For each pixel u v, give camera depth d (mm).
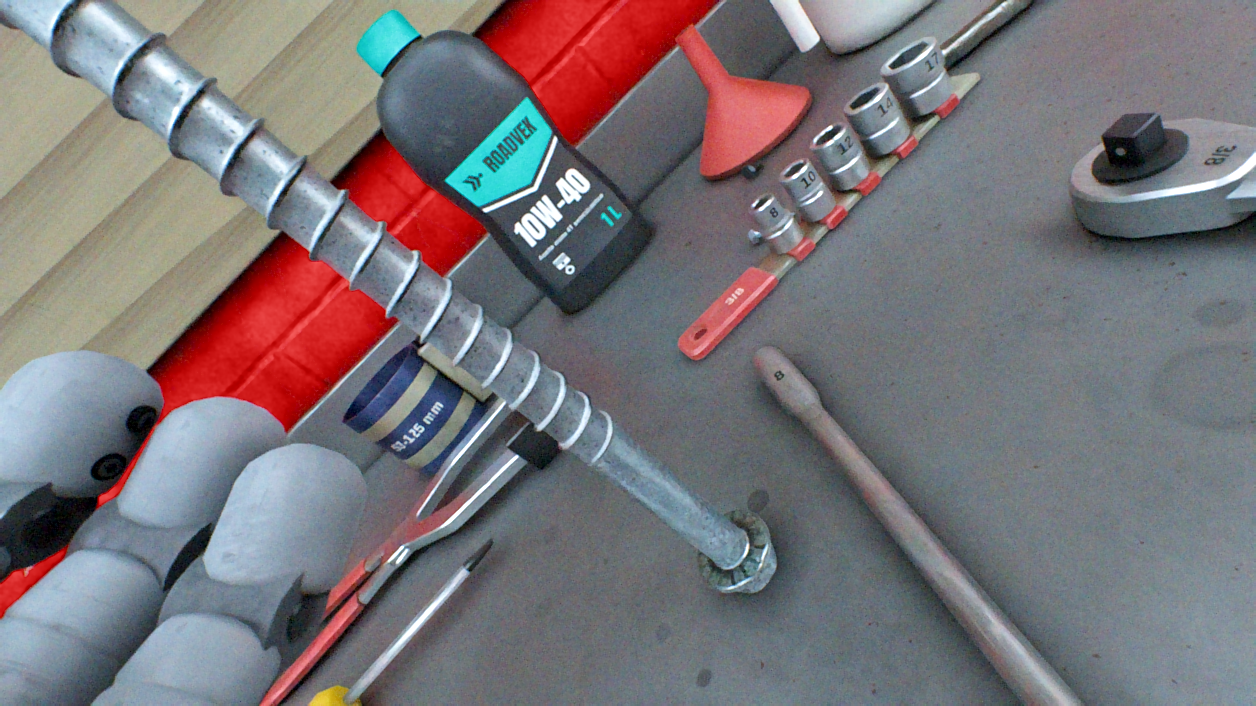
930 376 174
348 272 102
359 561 395
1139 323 142
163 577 62
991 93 253
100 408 64
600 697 177
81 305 428
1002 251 188
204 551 67
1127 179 150
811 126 367
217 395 496
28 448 60
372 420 375
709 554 158
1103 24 232
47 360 63
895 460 162
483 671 224
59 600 56
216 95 89
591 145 487
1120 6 232
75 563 59
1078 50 232
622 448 135
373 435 383
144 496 64
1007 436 145
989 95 253
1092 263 162
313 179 97
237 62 399
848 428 182
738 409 226
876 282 220
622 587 203
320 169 439
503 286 513
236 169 90
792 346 229
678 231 404
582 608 210
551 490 282
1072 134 202
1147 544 112
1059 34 248
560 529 254
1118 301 149
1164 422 124
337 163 441
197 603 57
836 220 265
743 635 158
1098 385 138
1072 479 129
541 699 193
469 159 362
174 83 85
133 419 66
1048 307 162
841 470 163
